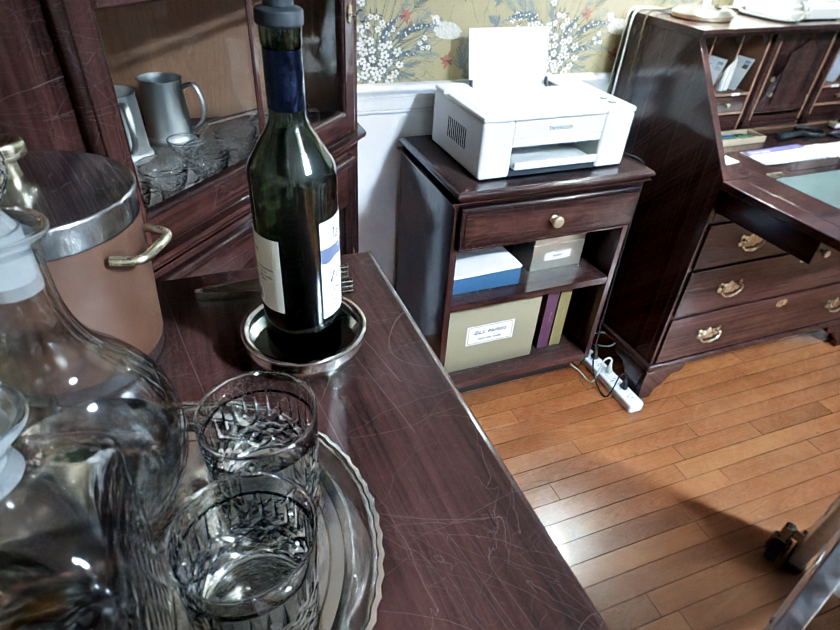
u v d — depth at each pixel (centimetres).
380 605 38.9
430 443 50.4
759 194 140.0
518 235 145.6
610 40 171.5
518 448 170.2
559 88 152.1
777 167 155.2
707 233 154.8
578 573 139.8
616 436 176.3
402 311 66.1
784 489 164.0
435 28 150.4
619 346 192.5
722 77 166.9
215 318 63.1
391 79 153.7
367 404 53.8
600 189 148.8
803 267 181.1
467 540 43.1
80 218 43.5
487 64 151.6
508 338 178.2
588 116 138.8
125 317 50.5
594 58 172.9
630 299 185.3
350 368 57.7
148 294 53.1
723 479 165.5
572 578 41.4
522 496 46.8
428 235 155.2
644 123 166.9
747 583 140.6
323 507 44.5
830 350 217.6
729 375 202.6
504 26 157.0
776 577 142.4
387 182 170.8
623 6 166.8
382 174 168.7
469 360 177.4
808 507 159.6
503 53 152.1
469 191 132.8
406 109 159.0
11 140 44.6
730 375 202.6
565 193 145.6
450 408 54.0
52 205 43.9
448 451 49.8
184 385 54.5
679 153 157.1
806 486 165.4
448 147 148.8
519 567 41.6
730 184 144.2
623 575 140.1
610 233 166.2
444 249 146.5
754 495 161.7
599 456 169.5
